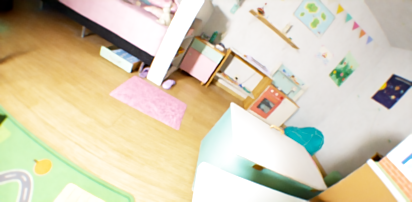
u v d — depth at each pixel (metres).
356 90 2.204
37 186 0.352
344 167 1.799
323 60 2.079
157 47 1.253
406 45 1.424
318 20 1.805
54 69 0.779
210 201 0.218
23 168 0.351
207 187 0.237
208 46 1.758
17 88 0.518
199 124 1.325
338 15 1.722
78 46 1.113
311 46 2.003
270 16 1.869
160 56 1.289
